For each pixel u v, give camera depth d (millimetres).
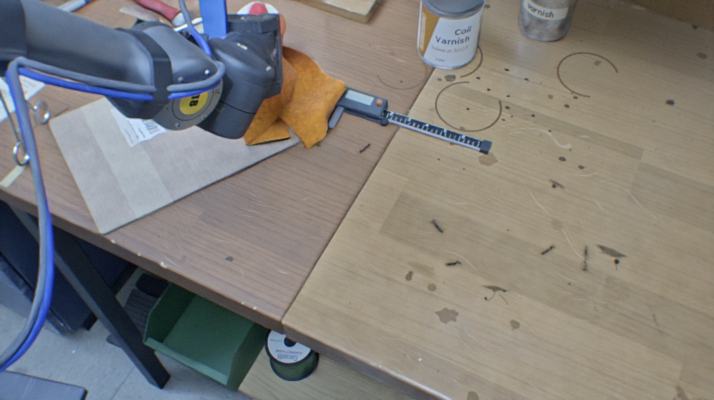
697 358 745
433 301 783
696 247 820
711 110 937
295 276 801
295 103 918
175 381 1621
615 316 772
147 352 1472
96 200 856
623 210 849
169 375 1617
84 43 462
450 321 770
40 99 954
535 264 808
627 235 830
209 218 846
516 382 731
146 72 507
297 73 908
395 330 764
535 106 943
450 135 907
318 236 831
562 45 1007
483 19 1038
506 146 905
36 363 1647
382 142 910
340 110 929
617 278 798
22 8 417
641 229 834
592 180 874
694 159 892
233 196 864
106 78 494
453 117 933
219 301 816
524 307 778
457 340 757
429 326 766
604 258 812
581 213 847
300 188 870
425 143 908
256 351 1429
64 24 449
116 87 470
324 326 767
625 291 789
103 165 885
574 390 726
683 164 887
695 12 1015
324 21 1037
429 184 872
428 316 773
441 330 764
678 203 854
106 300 1250
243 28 724
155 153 895
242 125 615
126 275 1751
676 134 914
